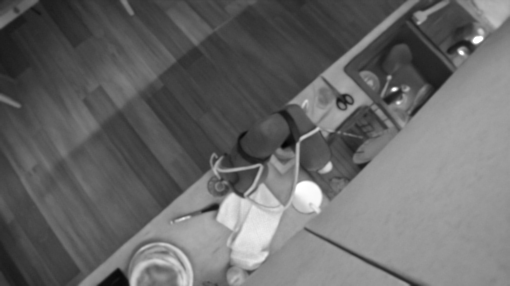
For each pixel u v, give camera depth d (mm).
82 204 2002
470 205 206
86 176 2040
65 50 2228
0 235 1947
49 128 2104
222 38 2251
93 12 2296
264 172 752
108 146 2083
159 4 2309
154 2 2313
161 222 1121
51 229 1963
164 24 2272
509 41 494
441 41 1289
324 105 1217
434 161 334
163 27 2267
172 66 2203
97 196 2014
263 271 519
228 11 2298
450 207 227
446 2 1313
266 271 504
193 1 2315
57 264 1917
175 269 1035
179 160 2070
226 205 1125
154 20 2279
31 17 2288
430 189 284
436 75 1352
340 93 1228
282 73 2200
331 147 1180
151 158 2070
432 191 276
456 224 202
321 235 453
